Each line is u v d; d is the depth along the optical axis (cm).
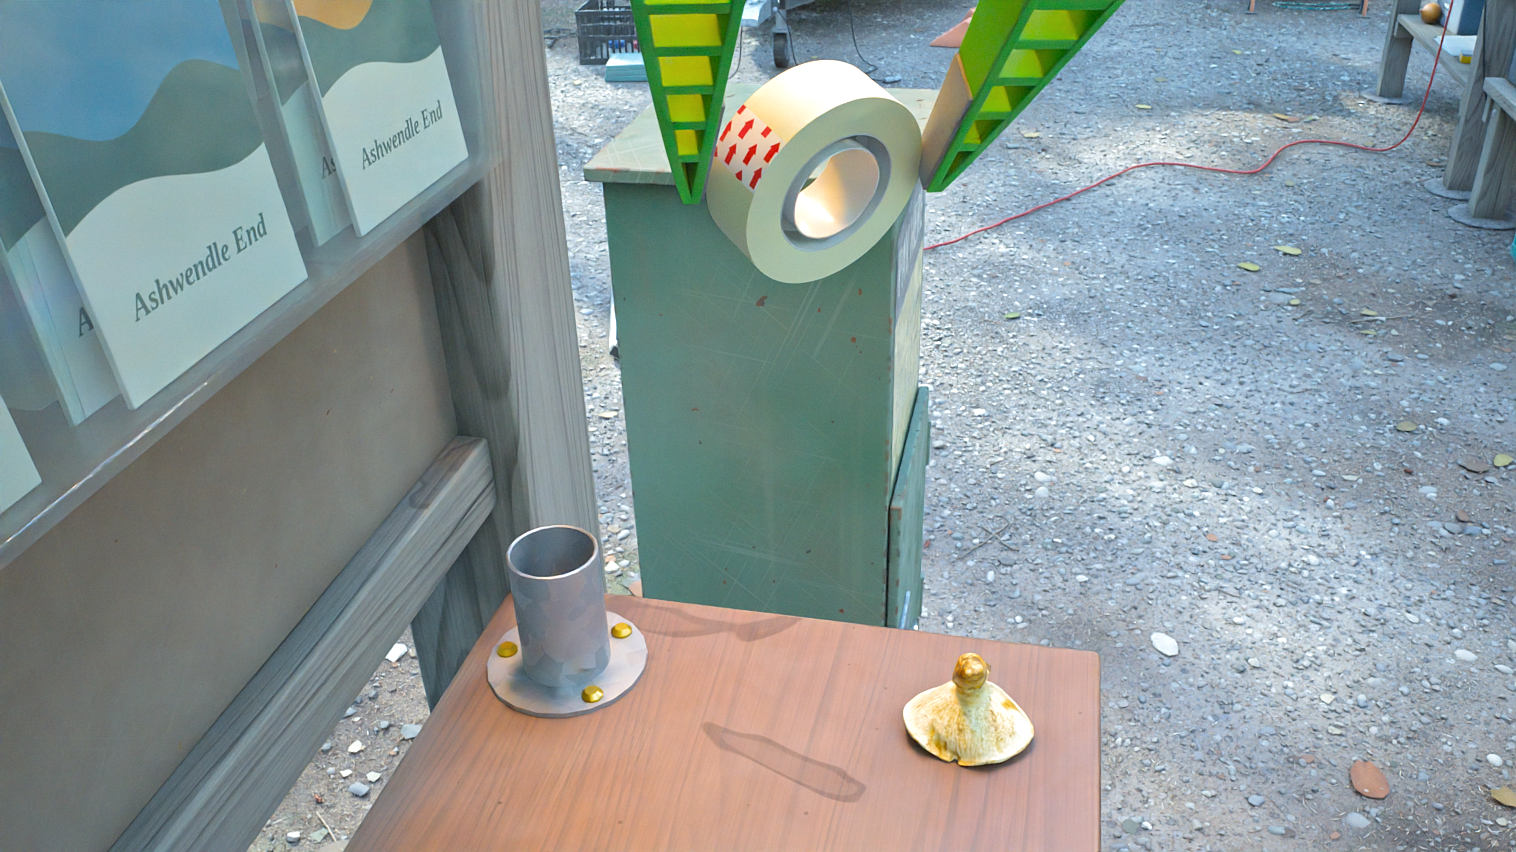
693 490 104.4
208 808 47.0
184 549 47.2
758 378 97.5
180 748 47.9
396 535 61.4
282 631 54.2
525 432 69.6
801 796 59.0
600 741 62.6
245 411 50.3
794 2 514.4
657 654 68.2
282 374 52.6
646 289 95.8
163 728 46.8
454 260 64.3
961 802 58.3
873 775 60.0
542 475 72.6
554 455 74.2
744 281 93.6
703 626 70.2
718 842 56.7
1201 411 274.0
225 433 49.1
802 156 29.8
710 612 71.3
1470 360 290.3
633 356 99.2
